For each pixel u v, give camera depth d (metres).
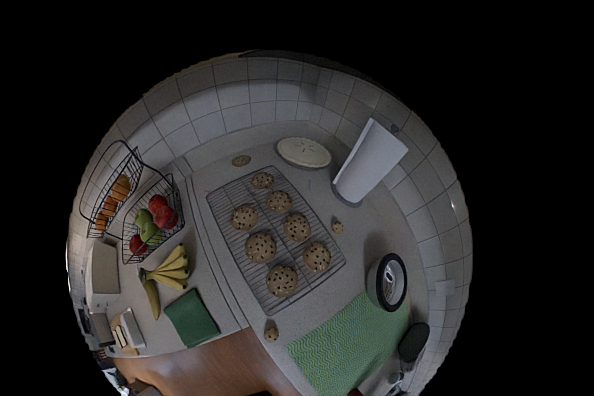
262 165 0.391
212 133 0.285
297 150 0.347
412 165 0.127
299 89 0.176
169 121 0.141
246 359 1.024
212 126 0.256
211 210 0.332
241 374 0.974
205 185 0.372
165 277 0.263
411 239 0.247
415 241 0.237
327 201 0.361
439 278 0.137
